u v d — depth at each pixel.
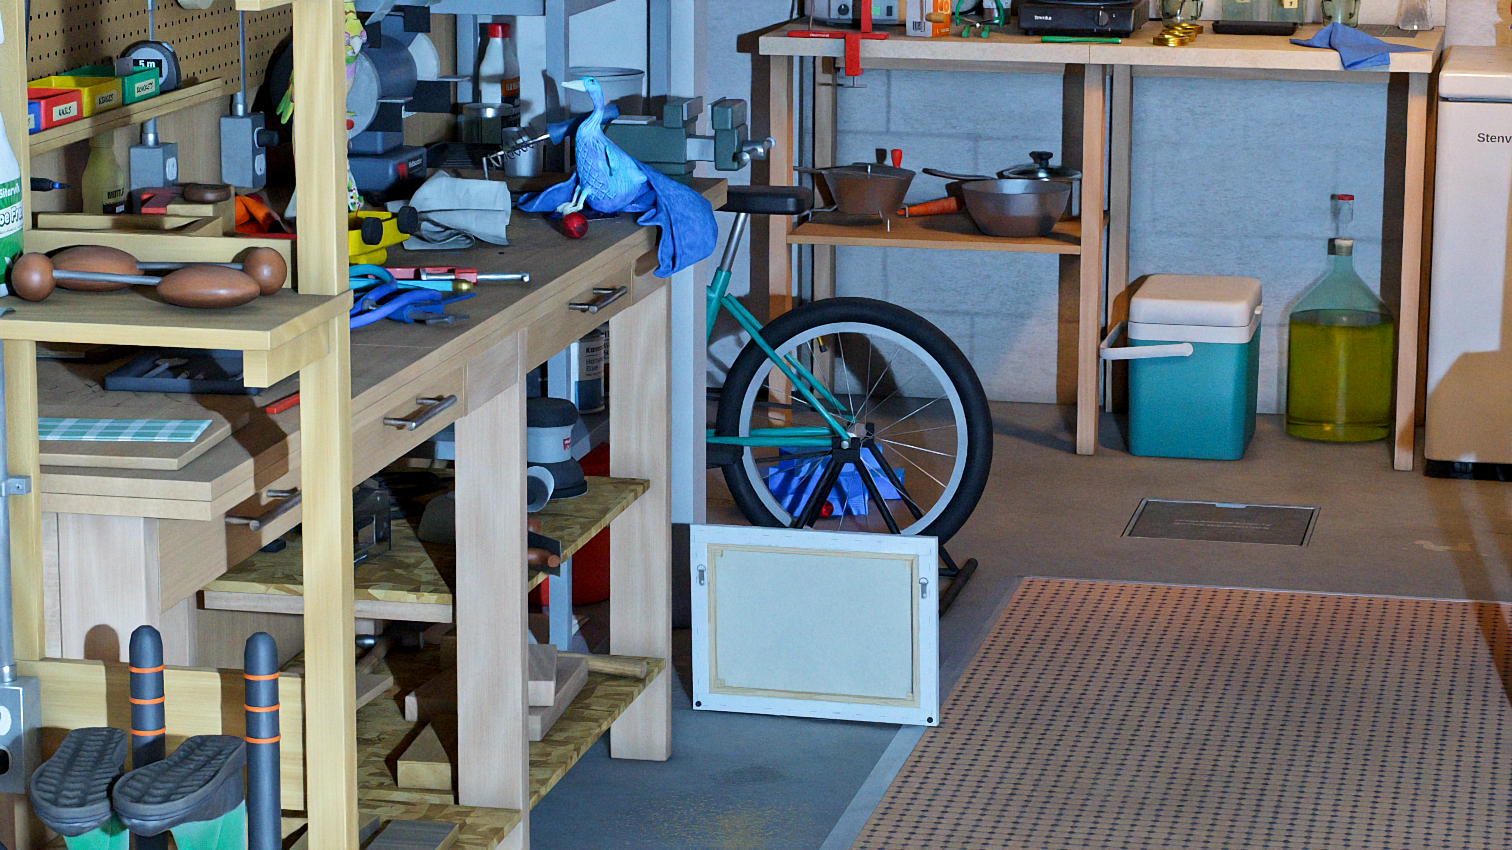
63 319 3.413
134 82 4.836
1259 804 5.740
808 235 8.291
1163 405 8.205
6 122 3.603
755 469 7.059
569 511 5.657
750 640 6.223
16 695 3.659
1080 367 8.215
